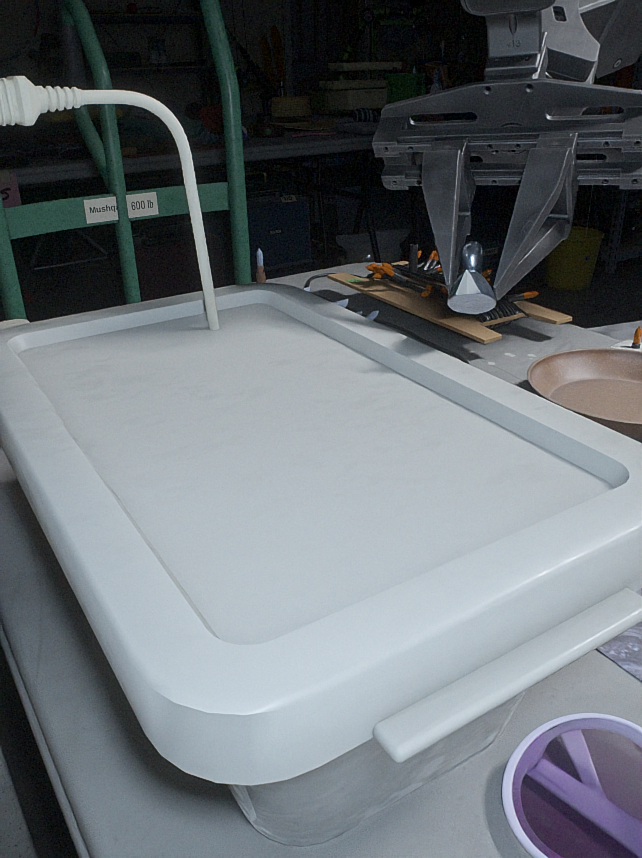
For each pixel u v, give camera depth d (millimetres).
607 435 277
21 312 937
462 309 379
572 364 627
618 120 385
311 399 328
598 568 217
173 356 379
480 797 281
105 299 3426
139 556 215
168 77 6229
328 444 290
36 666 348
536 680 201
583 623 217
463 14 7588
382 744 184
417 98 413
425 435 295
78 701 328
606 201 4345
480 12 376
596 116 388
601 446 269
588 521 227
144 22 5930
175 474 271
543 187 361
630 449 267
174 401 329
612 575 223
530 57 386
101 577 207
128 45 5963
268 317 432
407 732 184
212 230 2597
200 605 206
